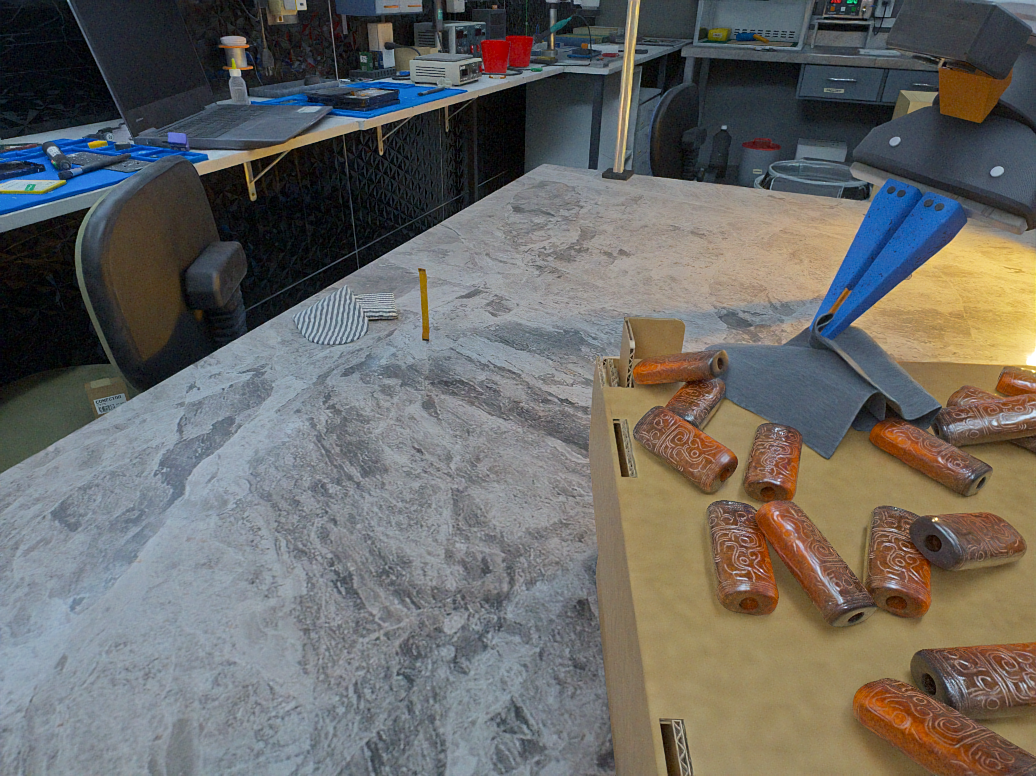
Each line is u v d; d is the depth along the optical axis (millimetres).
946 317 916
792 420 372
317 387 724
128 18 1145
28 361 1280
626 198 1393
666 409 354
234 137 1122
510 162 3191
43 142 1110
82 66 1256
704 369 374
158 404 689
